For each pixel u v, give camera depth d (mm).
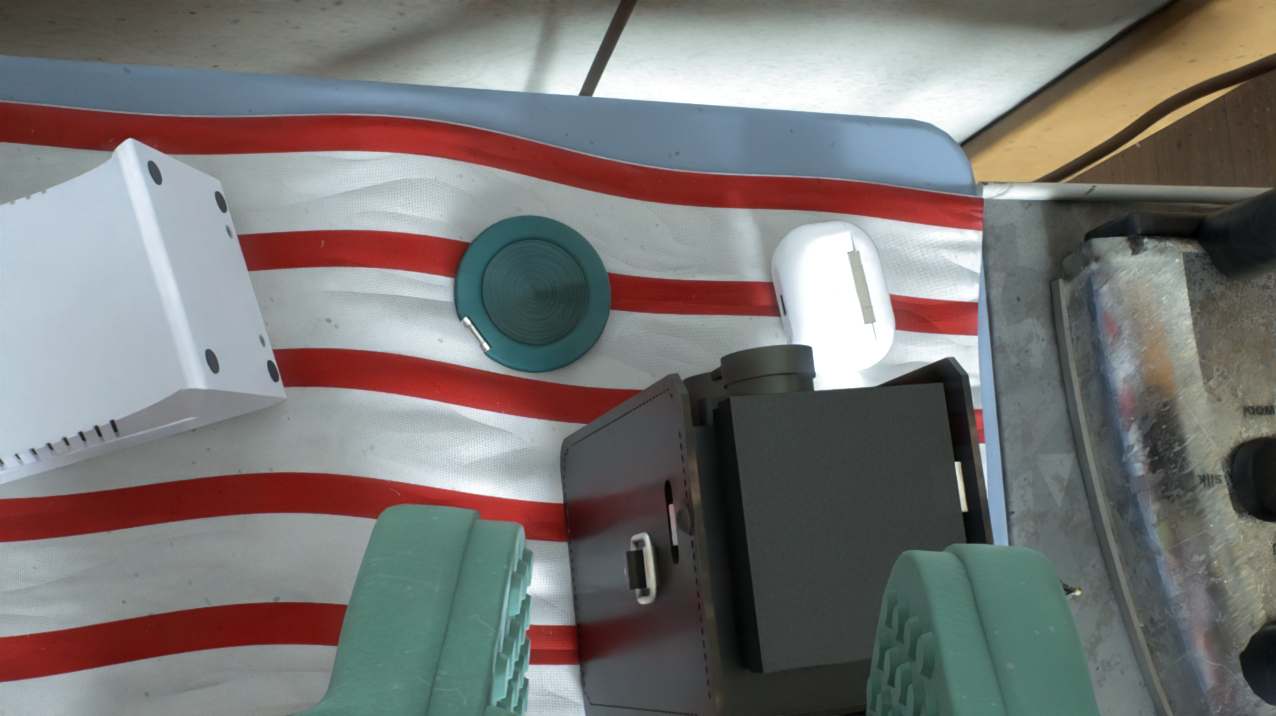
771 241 579
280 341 515
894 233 596
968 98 867
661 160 573
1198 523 571
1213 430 573
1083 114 850
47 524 480
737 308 569
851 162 599
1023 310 623
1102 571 609
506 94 561
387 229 534
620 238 560
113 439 468
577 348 540
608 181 563
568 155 561
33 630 473
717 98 849
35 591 475
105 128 511
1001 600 97
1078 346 613
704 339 563
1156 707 601
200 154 519
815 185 590
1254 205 566
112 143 510
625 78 812
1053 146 905
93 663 476
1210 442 572
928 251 599
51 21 707
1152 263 586
